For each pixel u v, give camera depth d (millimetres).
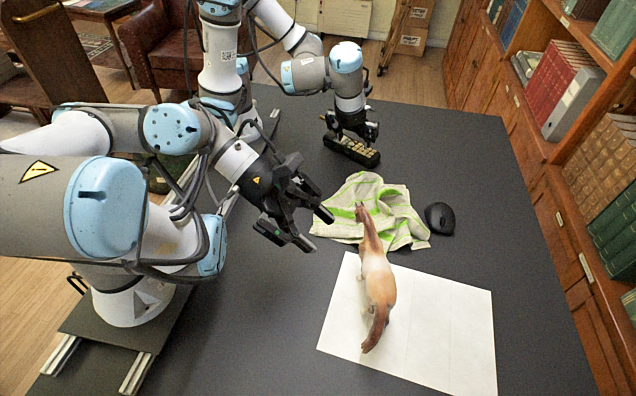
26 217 207
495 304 625
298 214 760
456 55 2873
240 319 584
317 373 529
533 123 1299
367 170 878
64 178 212
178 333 563
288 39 695
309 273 654
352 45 621
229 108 689
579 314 881
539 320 607
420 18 3296
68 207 206
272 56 3380
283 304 607
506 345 572
